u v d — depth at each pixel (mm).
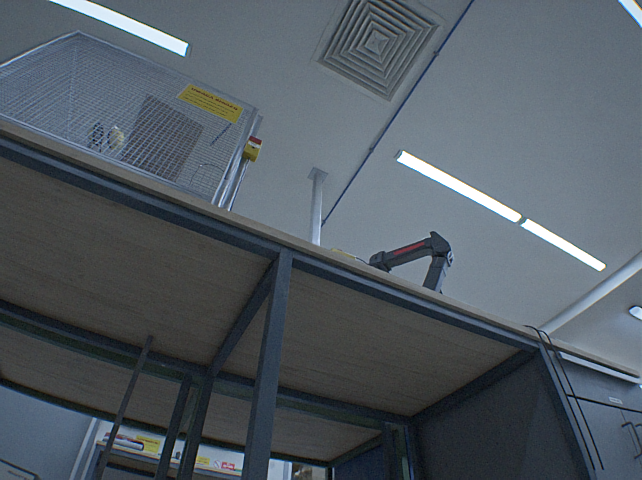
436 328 977
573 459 771
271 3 1806
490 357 1079
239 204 2694
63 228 762
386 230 2833
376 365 1116
